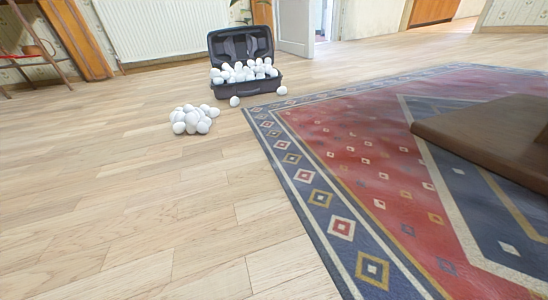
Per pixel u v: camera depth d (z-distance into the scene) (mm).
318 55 2015
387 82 1126
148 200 544
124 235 458
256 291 338
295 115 884
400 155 586
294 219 448
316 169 573
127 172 663
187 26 2063
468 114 654
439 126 612
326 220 432
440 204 437
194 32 2103
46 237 480
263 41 1319
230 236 429
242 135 793
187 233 446
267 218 458
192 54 2302
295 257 378
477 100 828
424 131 623
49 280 394
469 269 333
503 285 313
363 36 2681
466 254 351
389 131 700
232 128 852
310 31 1741
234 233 434
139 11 1898
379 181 510
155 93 1445
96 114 1188
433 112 782
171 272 379
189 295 343
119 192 584
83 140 905
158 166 674
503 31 1910
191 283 359
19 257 444
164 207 517
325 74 1405
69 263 418
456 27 2572
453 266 337
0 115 1342
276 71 1157
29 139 972
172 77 1846
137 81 1860
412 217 417
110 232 469
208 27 2119
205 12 2045
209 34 1238
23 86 2015
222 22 2136
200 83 1549
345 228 412
